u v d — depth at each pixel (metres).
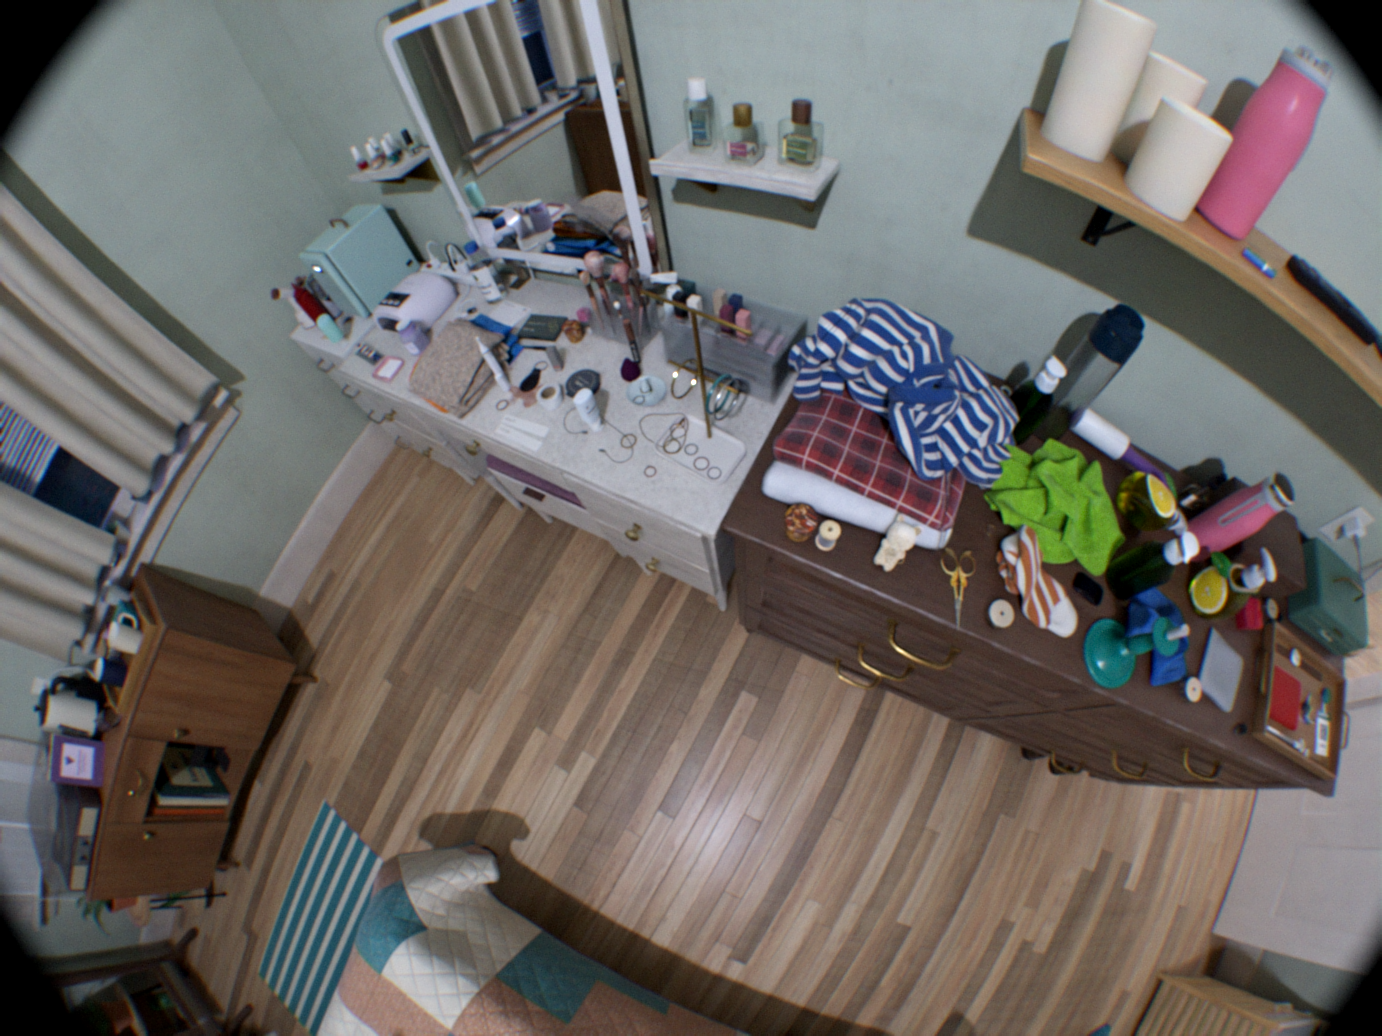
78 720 0.588
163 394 0.786
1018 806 1.113
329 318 1.007
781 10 0.375
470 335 0.897
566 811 1.245
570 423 0.876
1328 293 0.192
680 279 0.926
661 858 1.172
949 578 0.583
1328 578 0.398
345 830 1.215
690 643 1.431
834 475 0.581
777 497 0.639
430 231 1.100
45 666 0.569
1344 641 0.370
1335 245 0.188
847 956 0.995
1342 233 0.170
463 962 0.666
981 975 0.898
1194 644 0.489
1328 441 0.353
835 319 0.518
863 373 0.557
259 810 1.237
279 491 1.416
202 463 1.063
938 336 0.509
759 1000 0.958
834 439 0.601
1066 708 0.656
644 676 1.401
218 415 1.068
